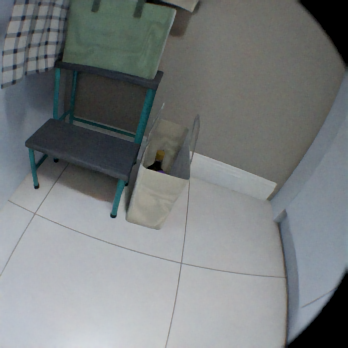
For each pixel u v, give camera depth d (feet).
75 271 2.113
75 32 1.956
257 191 3.633
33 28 1.536
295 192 2.906
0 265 1.845
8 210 2.415
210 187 3.665
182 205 3.216
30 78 2.176
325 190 2.118
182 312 1.972
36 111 2.636
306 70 2.081
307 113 2.490
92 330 1.634
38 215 2.515
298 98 2.410
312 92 2.247
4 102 1.868
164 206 2.462
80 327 1.627
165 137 3.138
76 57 2.172
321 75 2.004
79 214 2.697
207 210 3.245
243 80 2.555
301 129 2.693
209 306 2.059
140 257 2.442
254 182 3.541
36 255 2.110
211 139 3.283
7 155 2.264
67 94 3.305
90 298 1.917
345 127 1.798
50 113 3.075
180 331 1.778
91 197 2.949
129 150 2.560
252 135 3.046
